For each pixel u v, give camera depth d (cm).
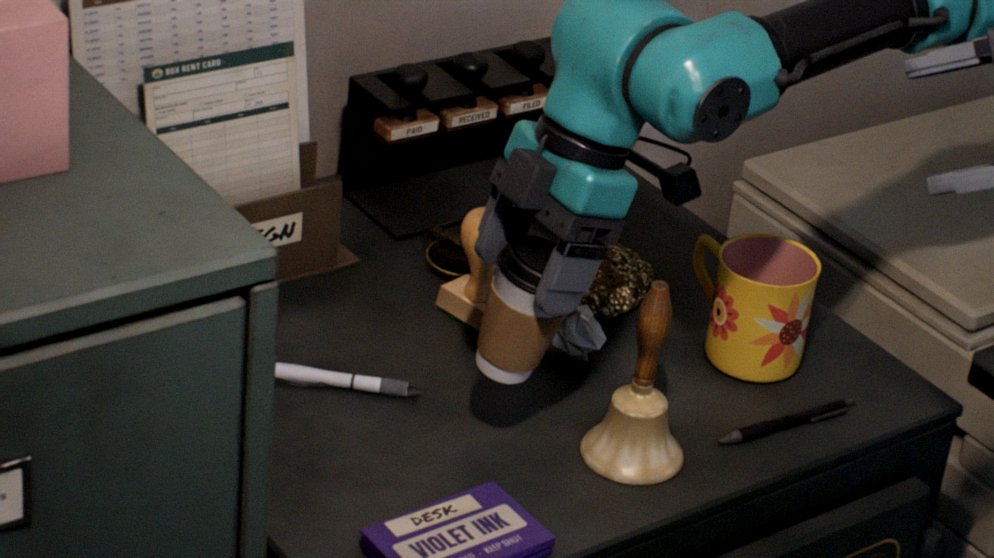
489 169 199.5
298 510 149.7
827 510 167.8
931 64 118.2
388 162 193.3
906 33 150.3
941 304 204.9
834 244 216.7
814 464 163.6
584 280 147.5
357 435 158.9
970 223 218.4
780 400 170.9
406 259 183.5
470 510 149.6
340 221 188.0
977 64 117.3
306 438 157.7
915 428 170.5
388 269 181.6
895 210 218.9
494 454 159.0
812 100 242.1
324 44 193.2
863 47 147.6
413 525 147.2
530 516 149.9
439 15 200.4
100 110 122.2
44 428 106.0
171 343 108.8
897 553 172.8
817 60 143.8
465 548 145.6
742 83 138.5
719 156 236.1
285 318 172.4
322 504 150.7
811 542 163.6
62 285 104.7
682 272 187.7
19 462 105.5
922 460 173.7
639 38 140.4
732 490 158.8
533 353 152.0
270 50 172.7
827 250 216.4
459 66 187.2
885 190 222.8
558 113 144.3
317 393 163.3
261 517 118.9
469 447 159.4
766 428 165.5
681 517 155.4
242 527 118.5
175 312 108.7
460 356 170.7
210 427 113.2
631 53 140.3
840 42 145.2
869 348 180.0
